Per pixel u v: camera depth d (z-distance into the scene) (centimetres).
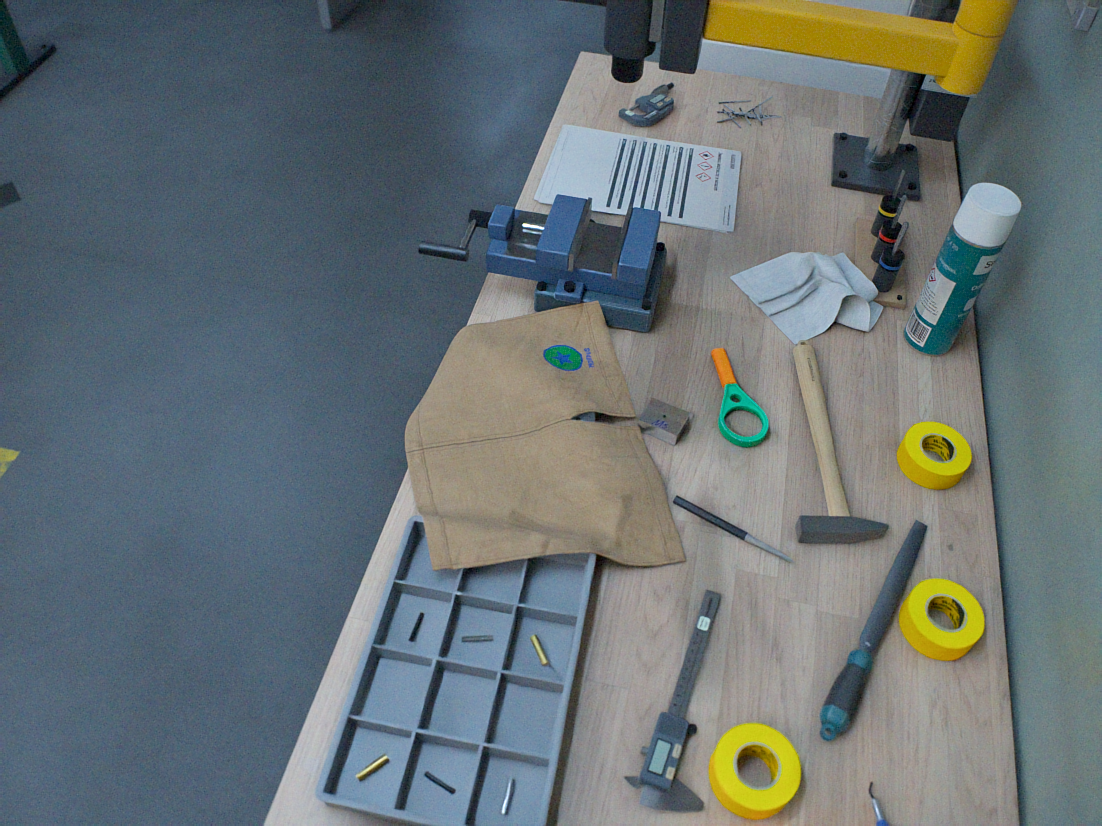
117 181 278.5
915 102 133.9
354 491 207.4
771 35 100.5
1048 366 98.3
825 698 88.5
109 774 164.7
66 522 199.3
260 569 193.7
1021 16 129.3
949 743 85.8
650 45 105.1
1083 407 87.9
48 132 294.9
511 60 330.9
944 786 83.2
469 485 103.2
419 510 99.9
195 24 342.9
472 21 349.0
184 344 235.0
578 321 119.1
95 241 260.1
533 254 117.9
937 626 90.6
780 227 135.1
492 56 332.3
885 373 116.7
